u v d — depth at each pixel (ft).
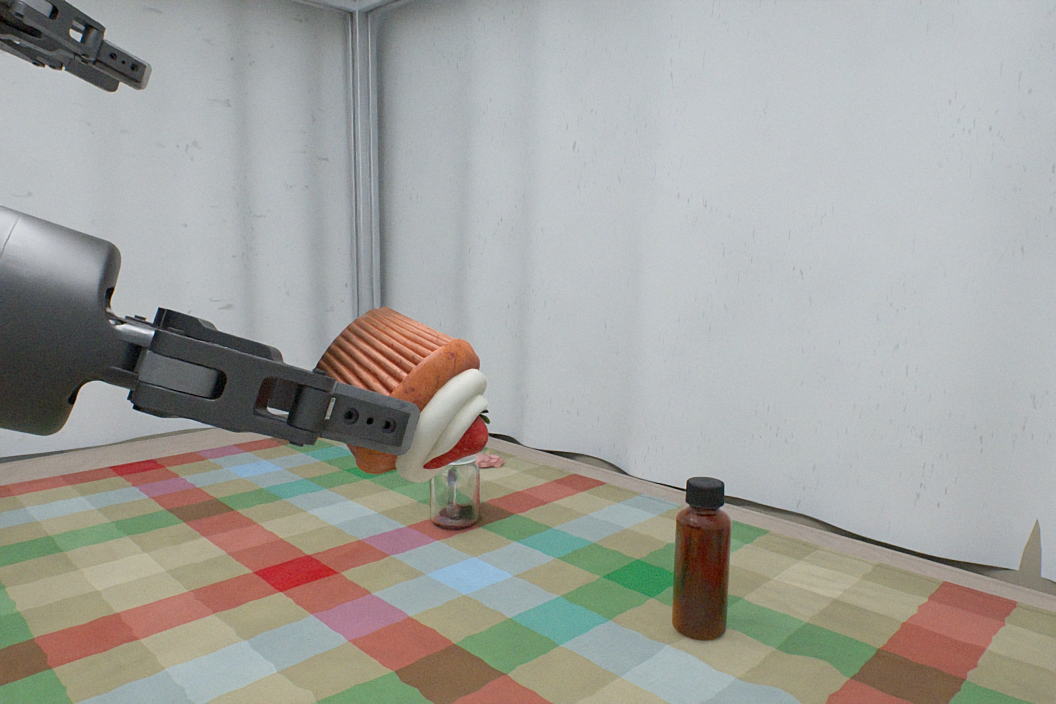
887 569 2.394
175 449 3.723
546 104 3.561
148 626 1.986
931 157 2.407
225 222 4.103
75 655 1.842
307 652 1.867
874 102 2.546
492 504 2.961
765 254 2.888
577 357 3.664
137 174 3.813
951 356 2.415
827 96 2.667
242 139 4.161
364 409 0.919
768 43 2.785
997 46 2.248
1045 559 2.344
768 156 2.836
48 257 0.791
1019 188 2.257
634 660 1.846
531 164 3.687
